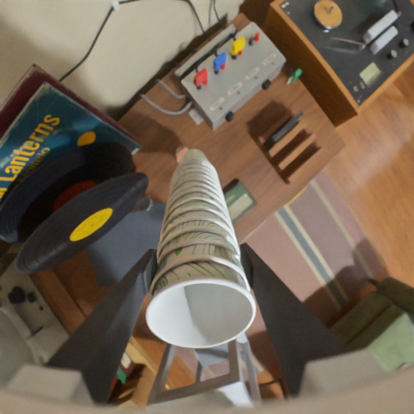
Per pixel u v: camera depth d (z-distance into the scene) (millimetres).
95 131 323
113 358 69
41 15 246
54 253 345
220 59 397
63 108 237
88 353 57
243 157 507
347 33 428
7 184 254
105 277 545
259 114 499
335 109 494
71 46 325
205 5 464
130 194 416
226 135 507
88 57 370
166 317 154
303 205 1172
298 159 489
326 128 487
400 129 1103
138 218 530
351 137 1135
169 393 571
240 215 512
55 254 353
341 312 1185
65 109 240
